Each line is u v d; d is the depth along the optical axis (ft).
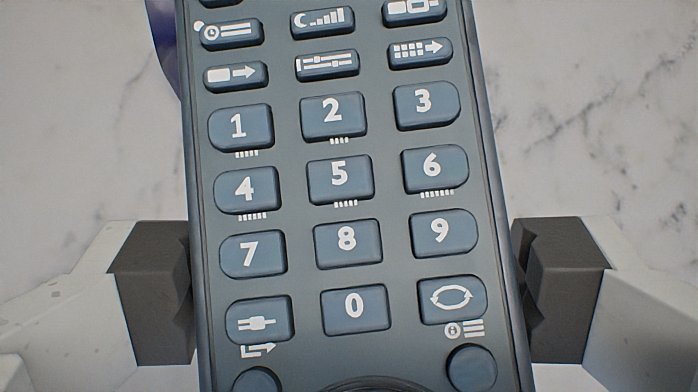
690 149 1.094
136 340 0.293
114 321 0.279
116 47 0.991
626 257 0.275
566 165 1.055
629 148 1.078
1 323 0.238
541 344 0.291
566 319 0.283
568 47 1.104
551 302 0.278
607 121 1.083
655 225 1.054
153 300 0.281
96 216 0.932
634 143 1.081
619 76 1.106
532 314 0.293
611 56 1.112
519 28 1.099
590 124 1.078
